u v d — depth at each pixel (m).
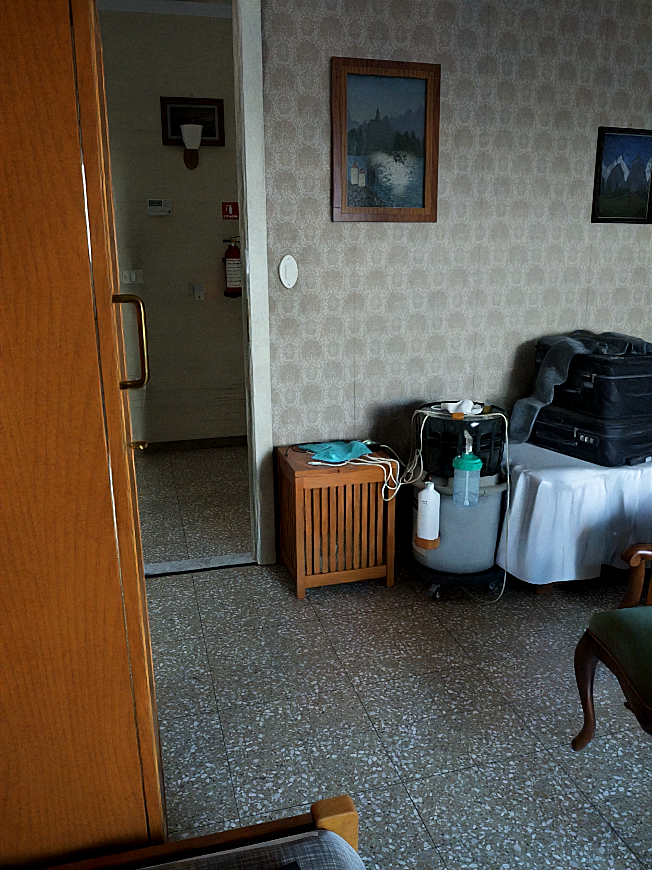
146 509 3.418
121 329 1.208
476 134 2.636
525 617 2.393
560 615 2.403
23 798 0.950
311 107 2.447
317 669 2.107
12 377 0.808
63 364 0.820
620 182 2.847
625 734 1.802
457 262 2.748
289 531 2.619
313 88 2.432
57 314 0.804
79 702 0.936
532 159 2.724
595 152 2.790
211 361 4.325
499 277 2.815
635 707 1.444
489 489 2.383
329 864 0.932
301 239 2.557
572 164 2.776
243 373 4.400
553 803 1.578
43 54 0.732
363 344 2.728
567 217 2.830
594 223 2.871
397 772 1.683
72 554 0.881
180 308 4.191
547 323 2.930
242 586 2.632
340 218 2.549
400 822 1.532
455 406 2.488
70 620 0.903
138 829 1.014
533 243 2.818
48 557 0.874
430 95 2.521
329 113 2.469
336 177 2.507
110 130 3.836
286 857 0.939
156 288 4.123
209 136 3.980
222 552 2.929
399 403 2.835
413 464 2.547
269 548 2.798
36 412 0.825
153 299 4.135
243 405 4.454
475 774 1.673
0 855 0.962
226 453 4.348
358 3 2.399
